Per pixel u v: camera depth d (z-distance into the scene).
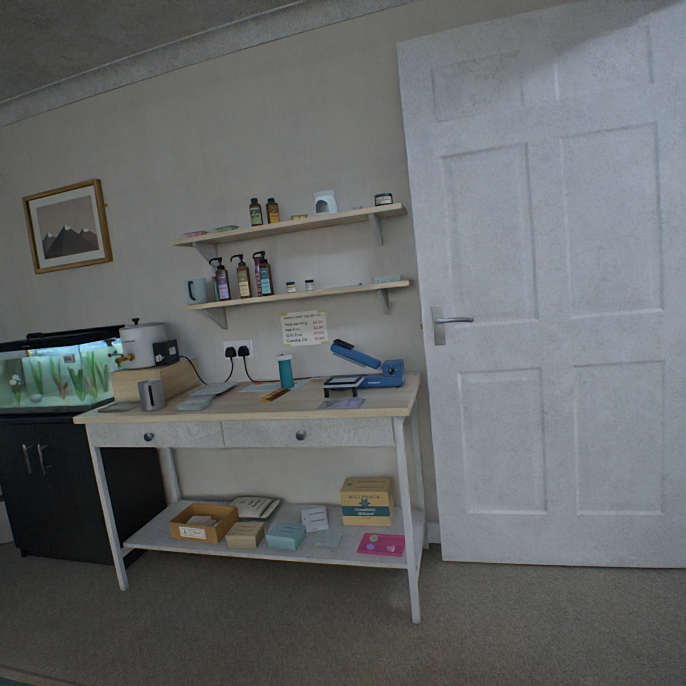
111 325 2.201
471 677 1.230
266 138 1.843
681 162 1.346
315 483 2.033
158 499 2.204
